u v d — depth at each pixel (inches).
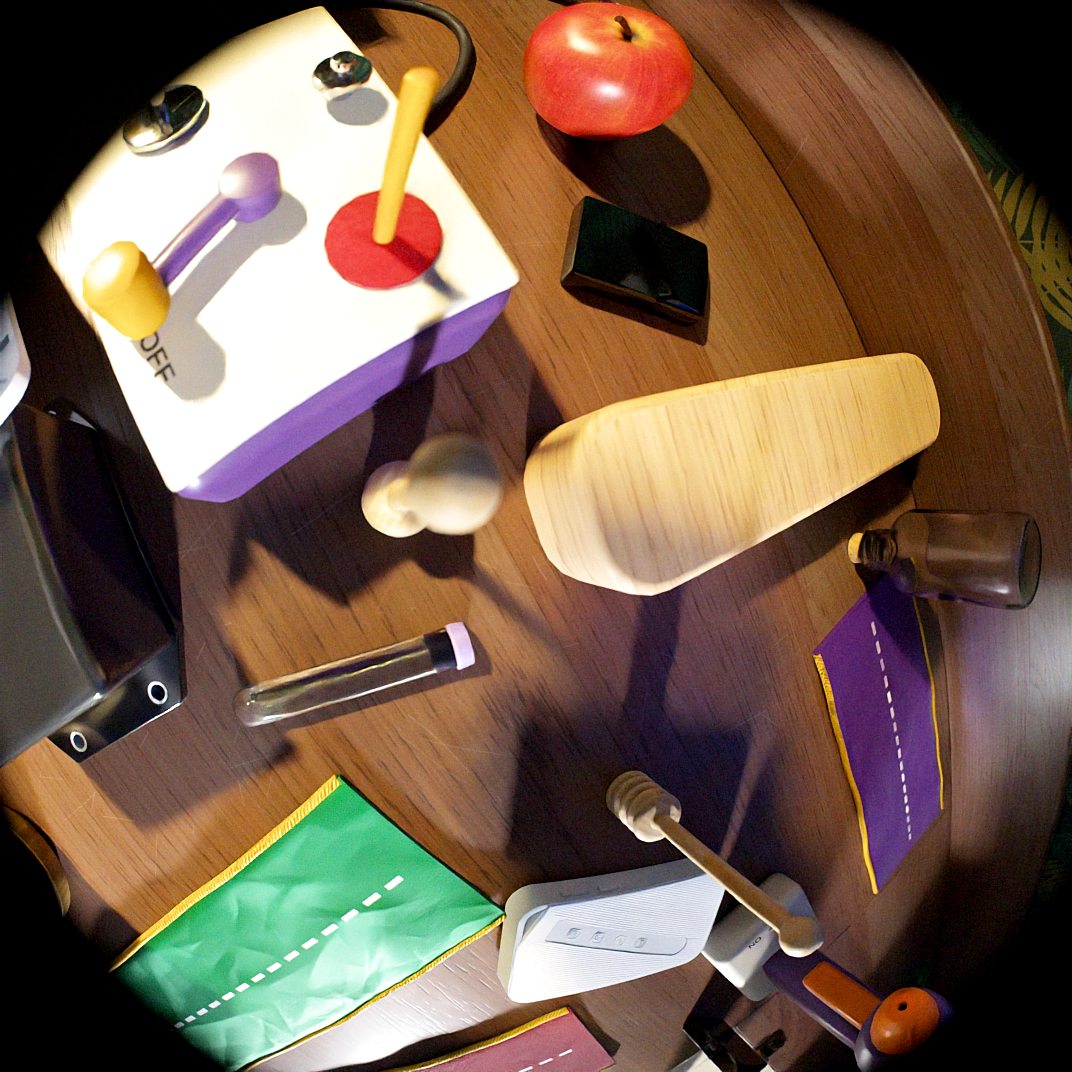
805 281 8.90
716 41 7.01
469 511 2.55
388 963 6.59
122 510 4.99
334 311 4.03
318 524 6.21
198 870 5.62
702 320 8.02
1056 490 6.78
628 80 5.01
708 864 5.75
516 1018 7.66
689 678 8.30
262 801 6.03
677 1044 9.44
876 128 6.00
